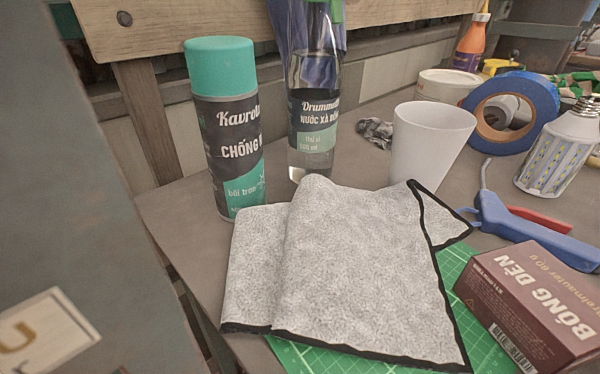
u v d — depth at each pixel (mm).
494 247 314
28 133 78
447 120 352
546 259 234
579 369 215
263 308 246
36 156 82
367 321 229
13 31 68
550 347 186
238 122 267
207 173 433
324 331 221
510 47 1011
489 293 225
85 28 277
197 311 494
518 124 523
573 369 204
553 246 293
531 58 982
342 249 269
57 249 97
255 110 278
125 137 473
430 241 305
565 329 187
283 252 291
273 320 237
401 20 641
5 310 94
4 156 77
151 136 386
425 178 333
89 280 110
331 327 223
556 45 947
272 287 263
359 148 502
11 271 90
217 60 232
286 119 719
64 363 119
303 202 304
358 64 823
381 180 421
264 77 612
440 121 358
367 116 625
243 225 303
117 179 100
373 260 269
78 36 378
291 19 364
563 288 212
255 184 322
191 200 379
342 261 258
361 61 827
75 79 80
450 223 331
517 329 207
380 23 593
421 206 331
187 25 339
